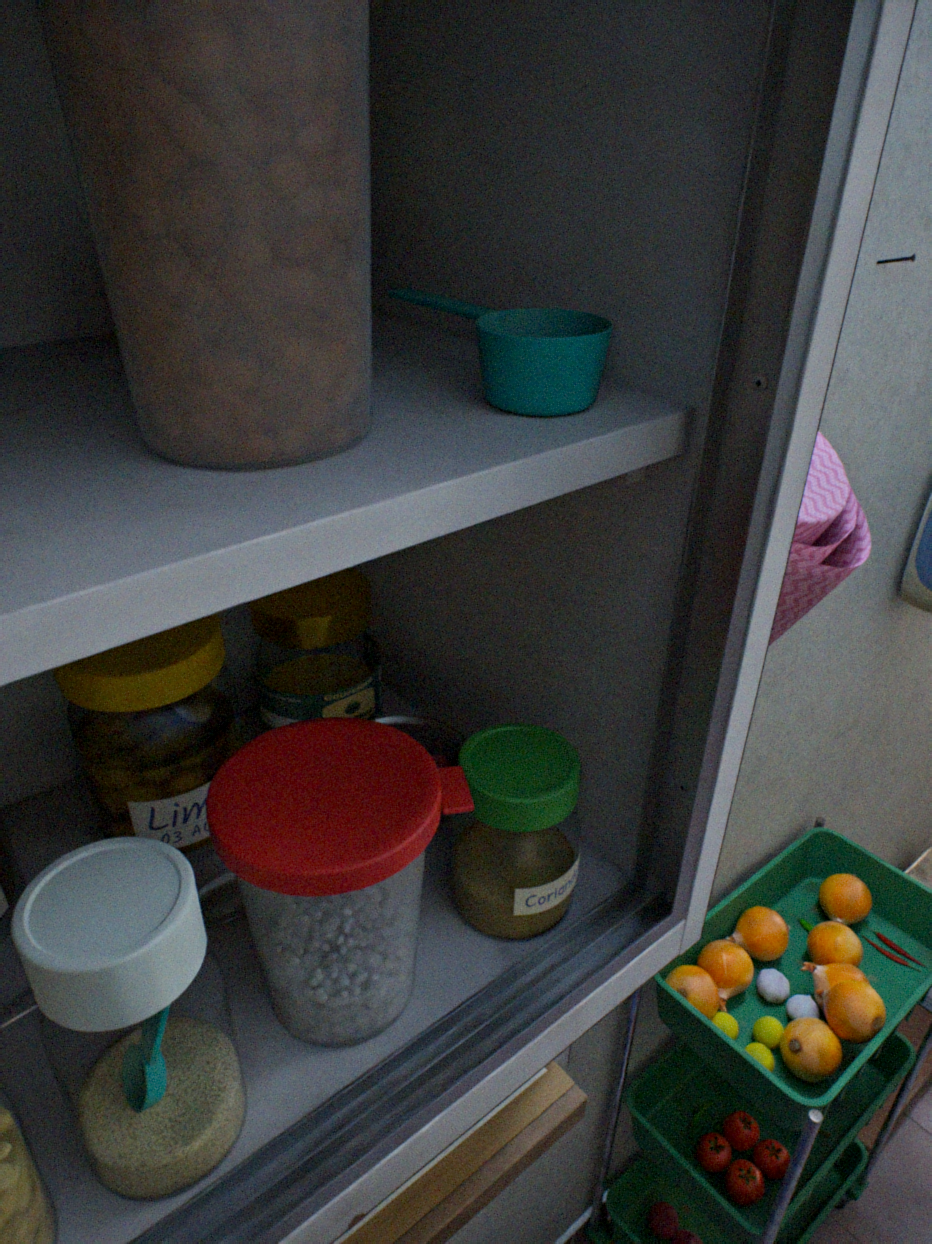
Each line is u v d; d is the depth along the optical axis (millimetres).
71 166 394
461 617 512
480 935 430
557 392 316
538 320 348
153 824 441
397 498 259
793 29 264
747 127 286
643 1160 1600
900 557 1268
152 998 274
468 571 491
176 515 246
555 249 366
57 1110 352
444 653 540
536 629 460
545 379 313
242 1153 339
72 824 491
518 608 466
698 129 299
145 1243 304
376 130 431
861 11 241
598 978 401
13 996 396
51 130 384
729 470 332
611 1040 1317
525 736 421
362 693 526
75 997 264
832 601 1174
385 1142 333
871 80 255
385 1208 515
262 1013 391
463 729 551
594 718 446
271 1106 355
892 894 1388
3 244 390
